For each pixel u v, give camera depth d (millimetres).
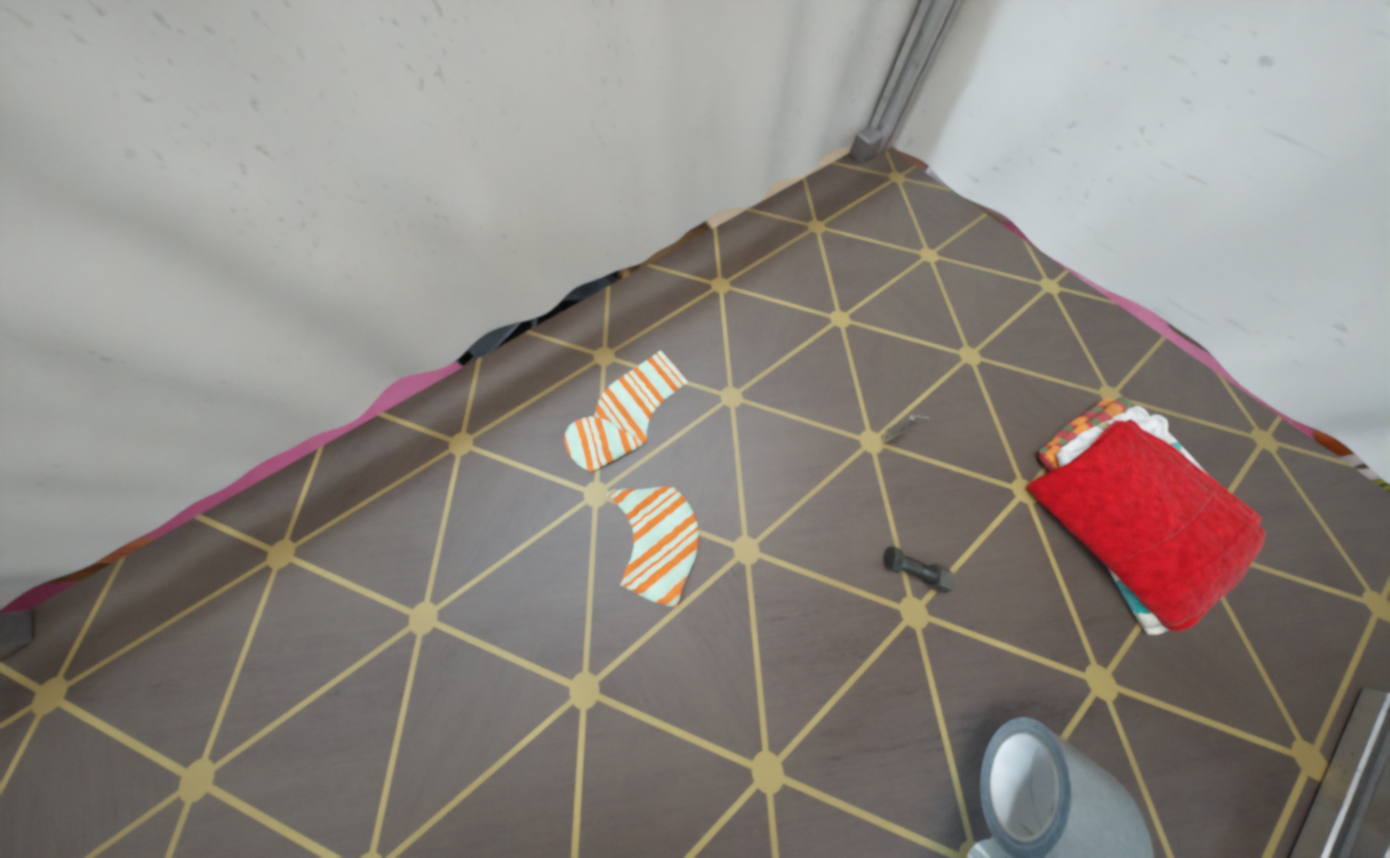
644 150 393
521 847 283
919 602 352
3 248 200
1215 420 432
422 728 311
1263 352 428
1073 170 474
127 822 286
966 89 514
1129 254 468
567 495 390
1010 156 508
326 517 379
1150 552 327
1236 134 355
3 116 171
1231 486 400
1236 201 378
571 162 358
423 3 227
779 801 294
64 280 220
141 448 317
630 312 487
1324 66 303
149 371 275
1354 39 288
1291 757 307
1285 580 363
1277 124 335
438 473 399
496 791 296
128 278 240
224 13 188
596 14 277
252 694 320
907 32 500
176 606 346
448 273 375
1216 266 424
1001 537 377
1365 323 362
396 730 311
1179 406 439
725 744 309
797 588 357
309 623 341
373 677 325
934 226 557
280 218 259
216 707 316
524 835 285
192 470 357
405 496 389
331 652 332
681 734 311
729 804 294
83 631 337
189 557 363
